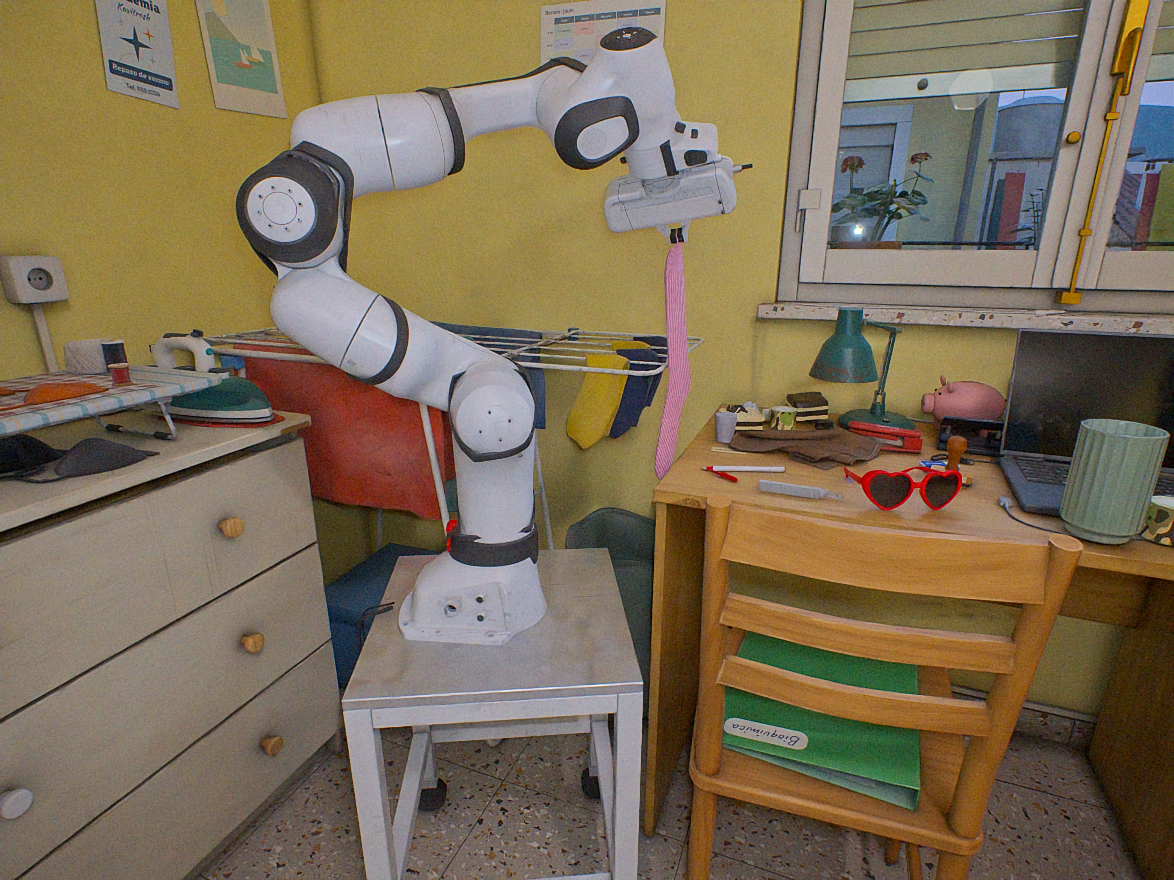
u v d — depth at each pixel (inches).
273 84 63.01
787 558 25.57
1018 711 26.10
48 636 33.60
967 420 45.42
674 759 54.35
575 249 62.81
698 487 40.28
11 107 44.07
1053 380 42.76
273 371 54.00
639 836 49.33
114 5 49.17
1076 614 52.64
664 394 63.64
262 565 46.12
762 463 44.59
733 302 58.63
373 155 29.83
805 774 32.91
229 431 43.73
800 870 46.68
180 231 56.11
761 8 51.31
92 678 35.94
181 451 39.63
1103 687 56.20
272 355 50.80
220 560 42.81
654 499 40.20
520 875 46.30
